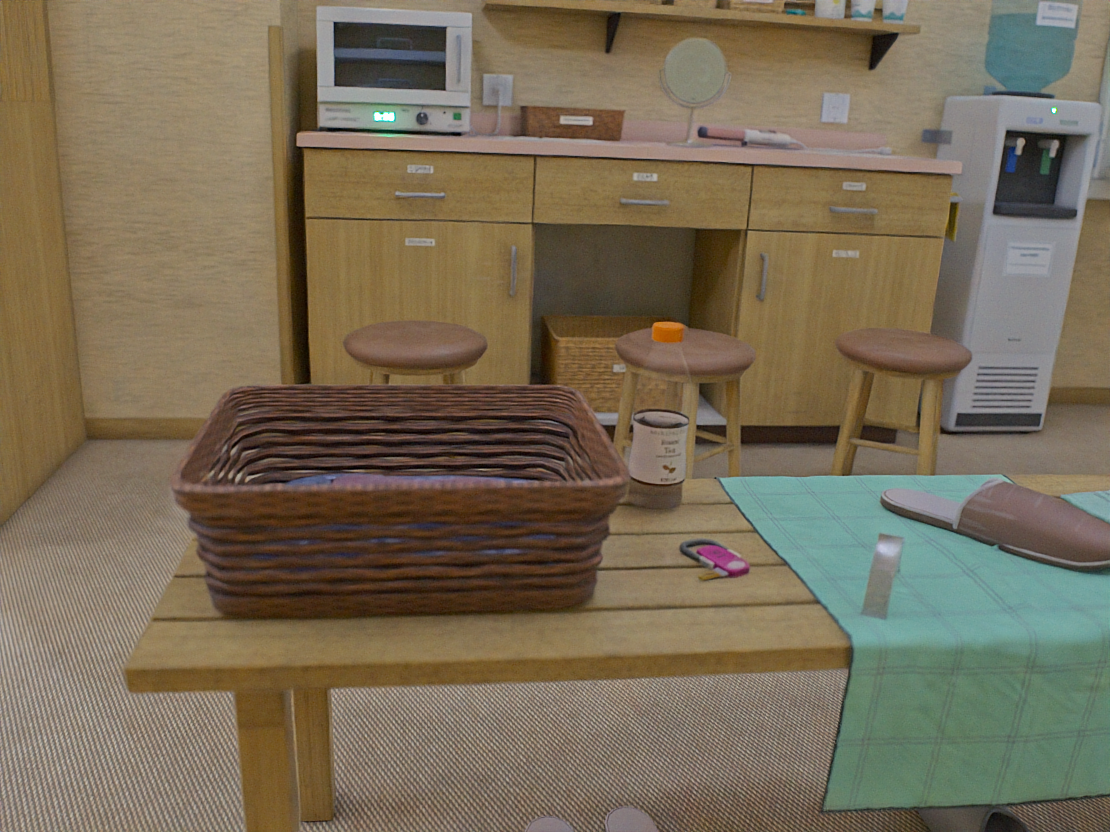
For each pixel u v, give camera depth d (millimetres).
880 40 2729
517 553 821
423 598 826
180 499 756
